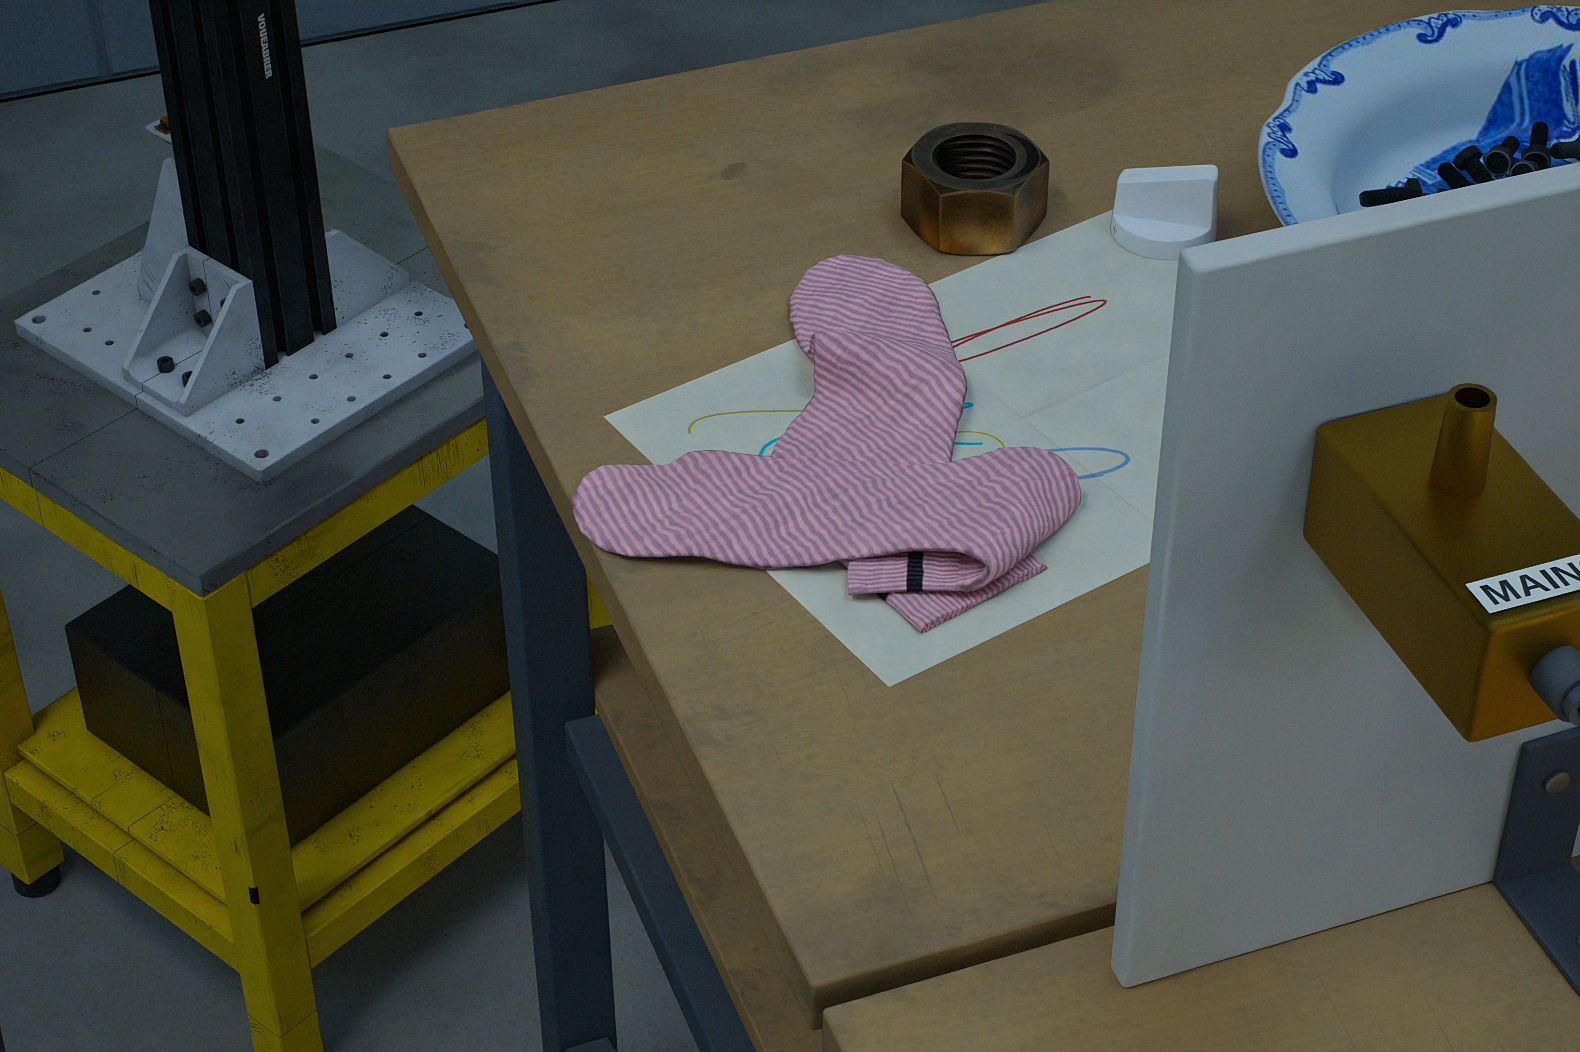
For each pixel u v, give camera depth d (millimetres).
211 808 1819
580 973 1756
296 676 1936
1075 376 1270
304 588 2006
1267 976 1000
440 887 2128
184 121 1742
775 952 1036
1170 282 1325
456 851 2000
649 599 1156
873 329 1290
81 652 1980
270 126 1726
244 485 1739
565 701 1614
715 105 1448
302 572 1745
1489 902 1026
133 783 2002
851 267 1327
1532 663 801
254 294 1776
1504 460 843
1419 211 827
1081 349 1285
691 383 1267
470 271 1336
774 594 1158
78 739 2036
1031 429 1240
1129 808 949
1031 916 1022
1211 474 856
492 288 1325
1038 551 1177
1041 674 1120
